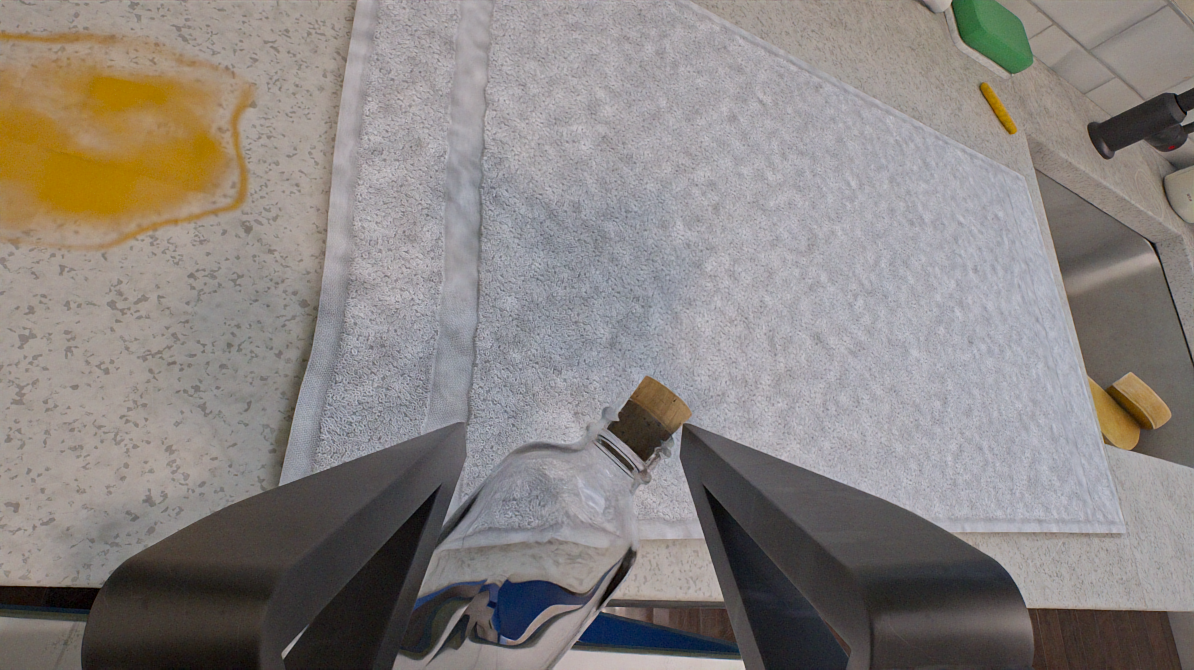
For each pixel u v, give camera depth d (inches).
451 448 5.15
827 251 15.59
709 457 4.81
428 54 11.14
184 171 8.59
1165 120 27.61
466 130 11.06
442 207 10.34
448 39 11.48
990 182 21.90
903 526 3.24
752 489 3.92
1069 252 34.93
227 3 9.67
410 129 10.48
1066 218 31.83
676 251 12.85
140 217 8.16
